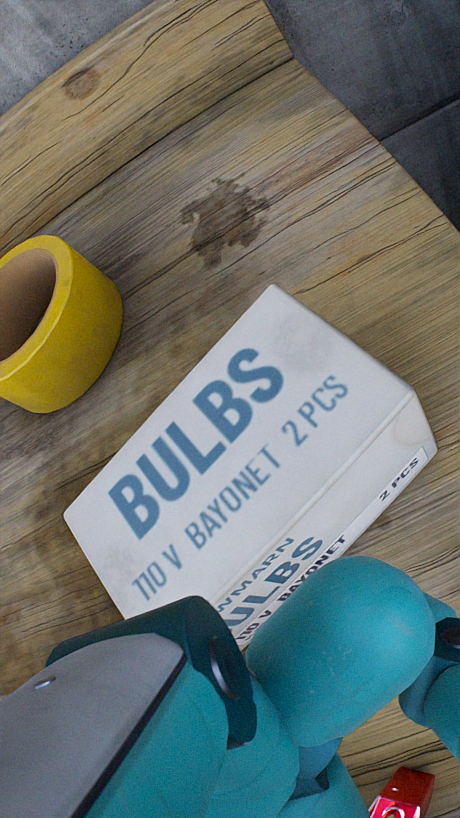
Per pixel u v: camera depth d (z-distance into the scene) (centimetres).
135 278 33.1
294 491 16.3
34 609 27.6
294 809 6.9
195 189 33.7
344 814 7.2
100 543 19.0
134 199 36.4
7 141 33.7
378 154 27.9
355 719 6.4
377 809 13.5
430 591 19.1
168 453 19.0
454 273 23.4
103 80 32.4
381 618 6.2
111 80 32.6
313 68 41.3
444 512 20.0
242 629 19.6
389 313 24.2
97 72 31.7
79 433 30.6
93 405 30.8
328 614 6.4
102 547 18.9
